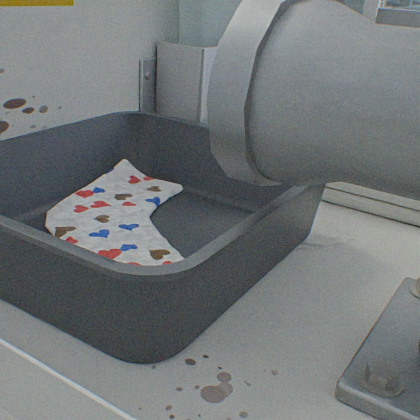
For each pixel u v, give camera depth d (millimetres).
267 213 345
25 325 344
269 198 515
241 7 296
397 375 288
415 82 254
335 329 359
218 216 508
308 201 432
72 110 559
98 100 587
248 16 291
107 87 593
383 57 265
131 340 301
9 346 286
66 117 554
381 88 261
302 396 299
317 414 287
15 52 481
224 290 344
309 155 291
